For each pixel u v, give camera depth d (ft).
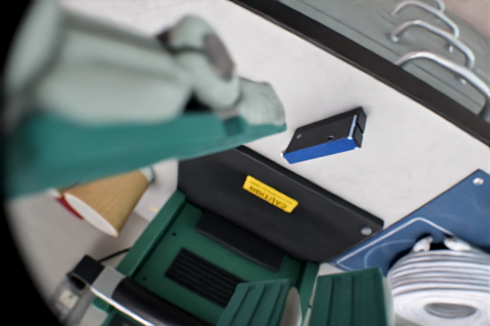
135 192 1.281
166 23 0.733
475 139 0.637
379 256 1.153
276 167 0.957
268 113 0.174
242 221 1.319
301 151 0.696
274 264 1.299
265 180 1.008
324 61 0.648
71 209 1.636
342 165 0.865
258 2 0.651
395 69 0.684
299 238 1.226
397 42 1.143
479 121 0.686
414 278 0.909
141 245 1.110
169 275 1.135
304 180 0.964
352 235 1.052
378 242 1.079
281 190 1.015
